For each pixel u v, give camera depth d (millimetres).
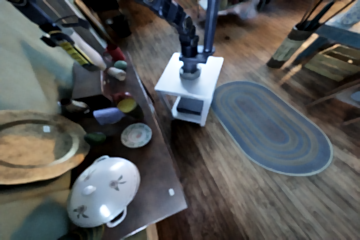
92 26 2103
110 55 885
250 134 1356
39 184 464
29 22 828
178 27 587
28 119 494
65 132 577
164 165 552
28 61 658
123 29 2370
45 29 420
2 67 546
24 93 557
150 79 1889
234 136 1357
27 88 578
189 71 867
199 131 1418
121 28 2342
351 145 1260
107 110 589
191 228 1031
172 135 1416
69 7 1584
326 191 1101
